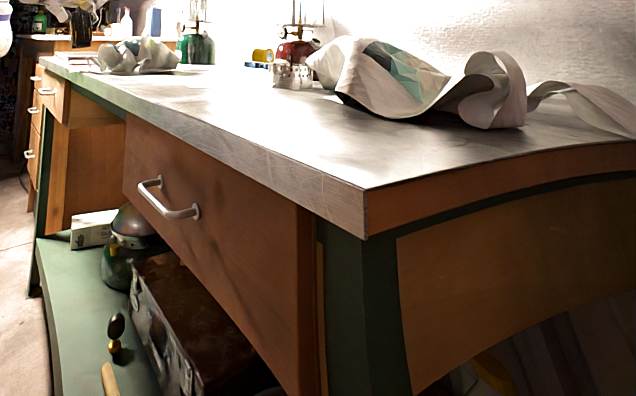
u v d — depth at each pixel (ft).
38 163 6.480
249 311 1.244
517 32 2.813
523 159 1.245
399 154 1.146
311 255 1.116
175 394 2.952
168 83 2.666
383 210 0.906
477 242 1.450
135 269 3.793
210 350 2.887
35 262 5.328
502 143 1.328
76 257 4.784
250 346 2.929
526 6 2.780
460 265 1.387
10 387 4.143
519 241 1.584
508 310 1.486
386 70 1.824
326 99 2.144
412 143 1.276
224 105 1.852
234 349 2.900
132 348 3.498
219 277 1.398
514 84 1.472
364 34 3.886
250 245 1.261
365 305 0.980
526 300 1.547
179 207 1.695
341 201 0.916
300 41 3.219
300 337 1.074
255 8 5.466
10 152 11.017
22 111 10.364
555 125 1.695
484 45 2.982
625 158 1.569
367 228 0.866
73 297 4.102
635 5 2.400
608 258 1.869
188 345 2.924
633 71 2.392
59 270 4.537
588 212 1.866
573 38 2.573
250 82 2.835
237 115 1.624
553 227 1.716
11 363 4.350
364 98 1.706
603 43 2.475
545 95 1.827
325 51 2.215
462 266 1.391
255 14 5.456
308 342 1.087
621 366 2.923
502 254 1.518
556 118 1.863
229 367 2.769
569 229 1.772
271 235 1.179
